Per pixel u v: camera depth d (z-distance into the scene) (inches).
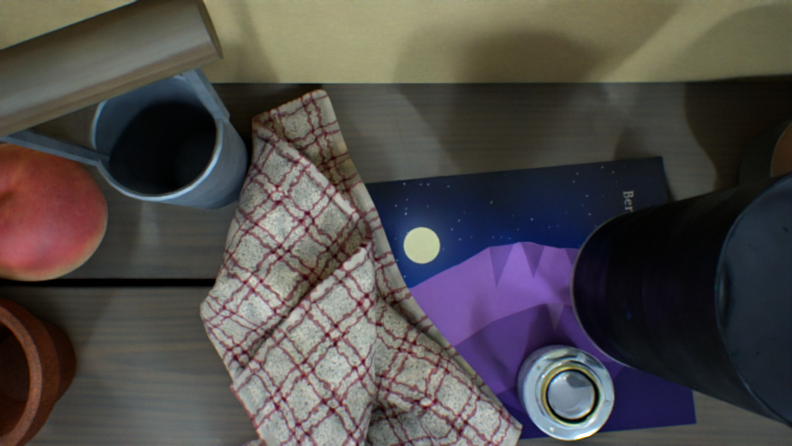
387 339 16.57
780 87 18.20
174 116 16.46
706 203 11.97
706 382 11.49
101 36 9.19
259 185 16.50
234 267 15.95
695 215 11.87
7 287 17.90
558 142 18.11
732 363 9.85
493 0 12.70
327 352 15.77
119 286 17.90
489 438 16.38
